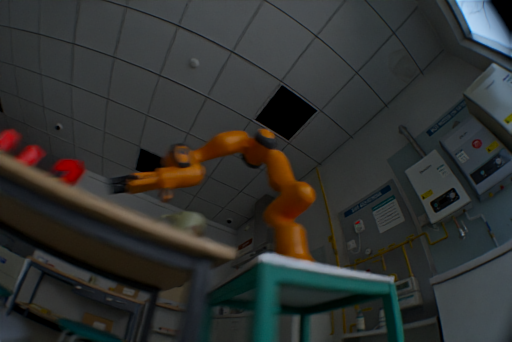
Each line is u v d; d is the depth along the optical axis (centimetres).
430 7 72.5
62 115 255.2
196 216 58.2
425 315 85.0
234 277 47.0
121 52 180.9
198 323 36.4
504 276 33.6
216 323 246.6
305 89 189.1
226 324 225.1
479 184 68.3
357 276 39.6
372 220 163.2
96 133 278.7
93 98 230.2
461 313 48.0
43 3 124.9
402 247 120.7
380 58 139.2
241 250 389.8
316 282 36.2
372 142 191.6
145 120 252.1
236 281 45.0
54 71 197.0
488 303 36.8
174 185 73.5
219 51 173.9
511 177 48.4
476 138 72.4
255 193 336.2
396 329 33.3
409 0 84.7
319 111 204.7
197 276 41.9
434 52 108.7
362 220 174.5
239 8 137.7
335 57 154.3
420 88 136.4
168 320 282.0
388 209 149.9
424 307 88.4
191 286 40.7
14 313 171.8
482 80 57.9
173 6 141.3
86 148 307.0
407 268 114.1
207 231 407.0
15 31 144.3
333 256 194.0
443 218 92.3
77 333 57.7
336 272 38.7
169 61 187.5
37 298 209.7
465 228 76.3
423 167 115.6
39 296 212.6
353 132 214.4
